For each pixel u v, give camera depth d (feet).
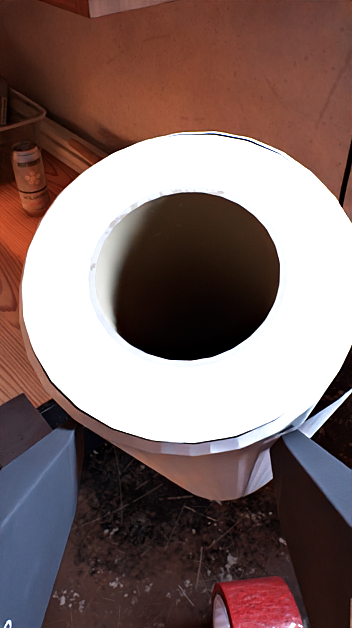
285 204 0.413
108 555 1.708
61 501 0.345
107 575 1.662
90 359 0.381
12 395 2.301
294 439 0.360
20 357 2.466
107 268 0.437
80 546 1.730
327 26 2.031
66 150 3.797
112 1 1.344
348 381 2.235
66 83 3.796
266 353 0.372
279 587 1.348
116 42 3.123
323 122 2.240
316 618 0.312
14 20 3.996
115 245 0.436
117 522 1.790
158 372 0.374
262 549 1.718
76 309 0.396
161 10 2.707
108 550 1.720
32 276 0.410
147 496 1.859
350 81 2.058
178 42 2.714
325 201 0.411
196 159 0.435
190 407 0.363
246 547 1.723
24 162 3.083
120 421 0.363
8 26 4.116
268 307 0.501
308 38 2.119
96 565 1.685
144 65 3.013
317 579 0.308
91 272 0.406
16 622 0.284
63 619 1.568
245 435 0.354
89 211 0.426
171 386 0.369
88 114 3.745
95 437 1.874
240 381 0.366
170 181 0.430
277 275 0.417
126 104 3.323
